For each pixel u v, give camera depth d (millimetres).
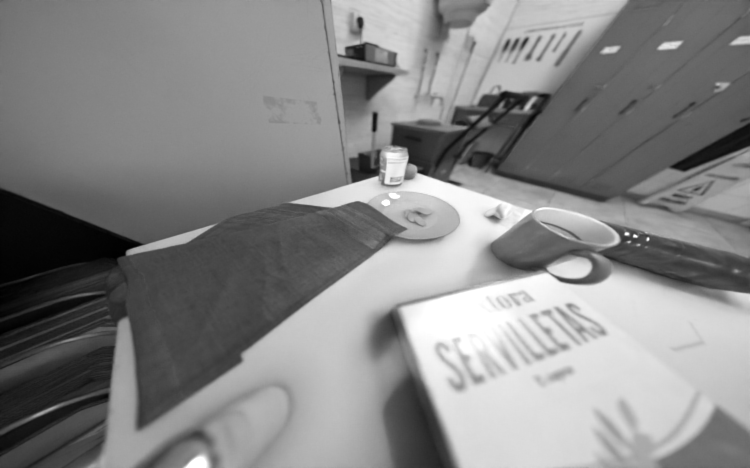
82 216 221
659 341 163
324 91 301
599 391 95
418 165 1342
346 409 119
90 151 192
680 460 77
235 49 208
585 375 100
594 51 1277
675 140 1274
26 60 143
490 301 135
